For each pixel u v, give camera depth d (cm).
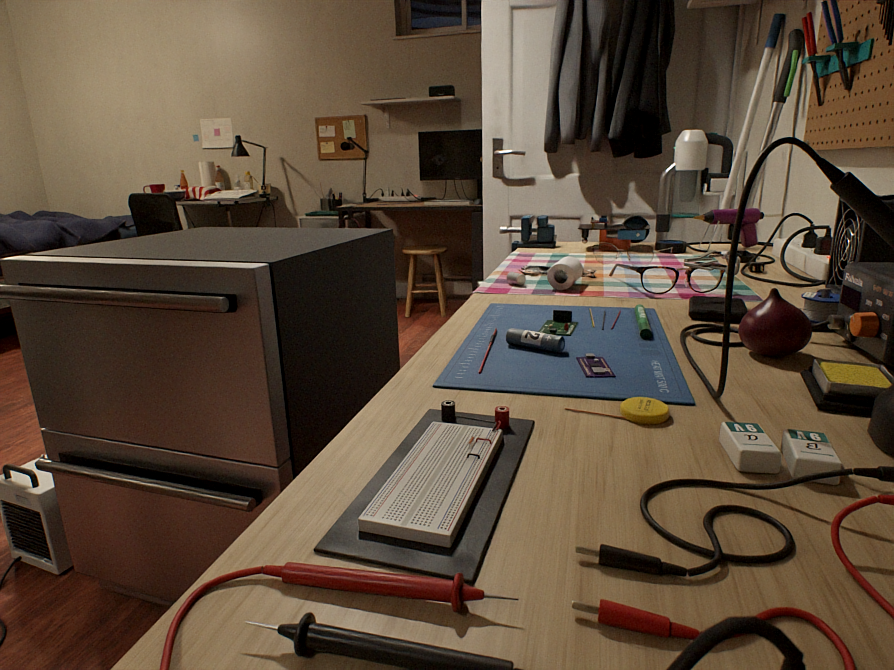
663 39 195.6
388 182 419.1
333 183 430.5
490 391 51.9
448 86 374.6
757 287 90.2
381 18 389.0
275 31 410.6
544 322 72.8
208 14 420.2
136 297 95.5
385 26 389.8
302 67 412.6
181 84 441.1
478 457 37.7
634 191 218.8
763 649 23.9
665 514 33.2
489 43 216.1
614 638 24.7
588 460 39.5
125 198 483.0
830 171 44.4
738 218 42.4
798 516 32.7
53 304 109.3
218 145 445.8
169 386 105.2
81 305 106.9
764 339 56.5
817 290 87.0
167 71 441.2
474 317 77.2
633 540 31.0
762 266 101.2
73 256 111.1
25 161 483.9
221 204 397.0
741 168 179.6
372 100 387.3
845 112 101.1
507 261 118.8
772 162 151.9
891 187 89.2
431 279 429.2
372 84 402.8
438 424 43.0
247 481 105.3
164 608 132.6
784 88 133.0
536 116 219.8
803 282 92.8
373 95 404.7
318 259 110.6
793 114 136.8
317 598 27.5
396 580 26.9
